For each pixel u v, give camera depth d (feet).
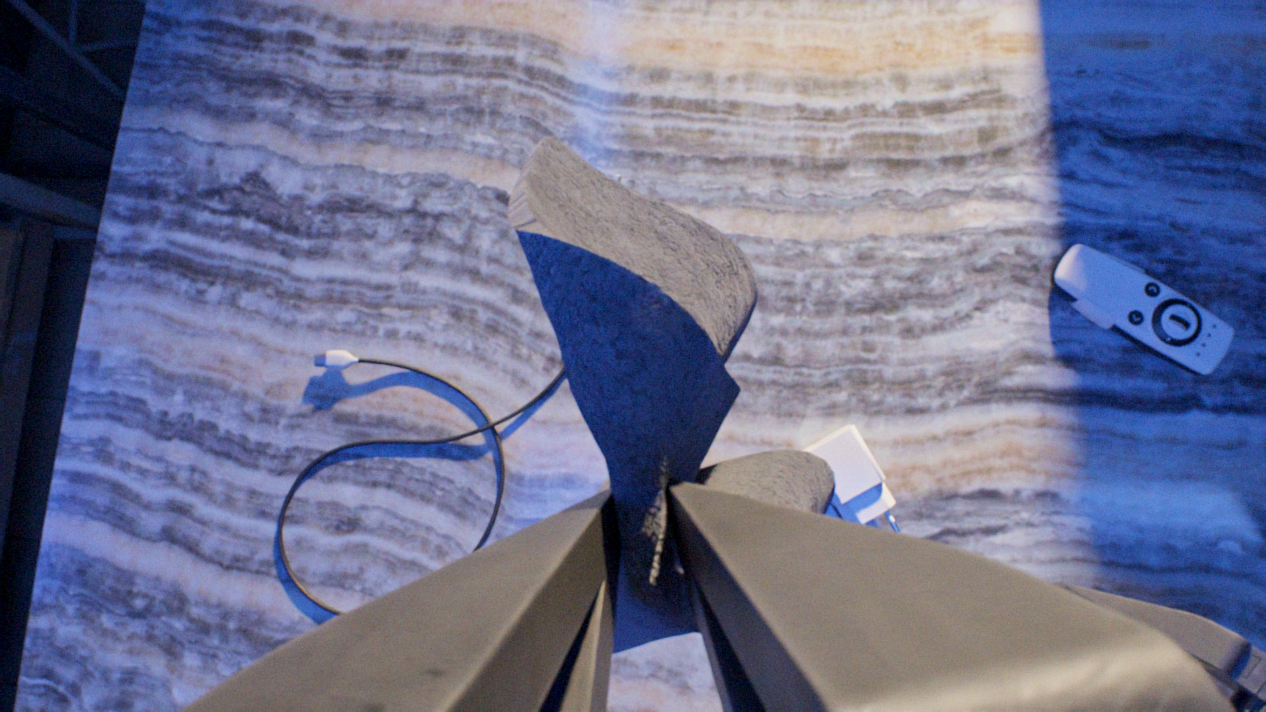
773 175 1.546
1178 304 1.367
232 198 1.682
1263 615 1.350
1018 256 1.472
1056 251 1.465
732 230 1.543
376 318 1.611
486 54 1.649
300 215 1.658
